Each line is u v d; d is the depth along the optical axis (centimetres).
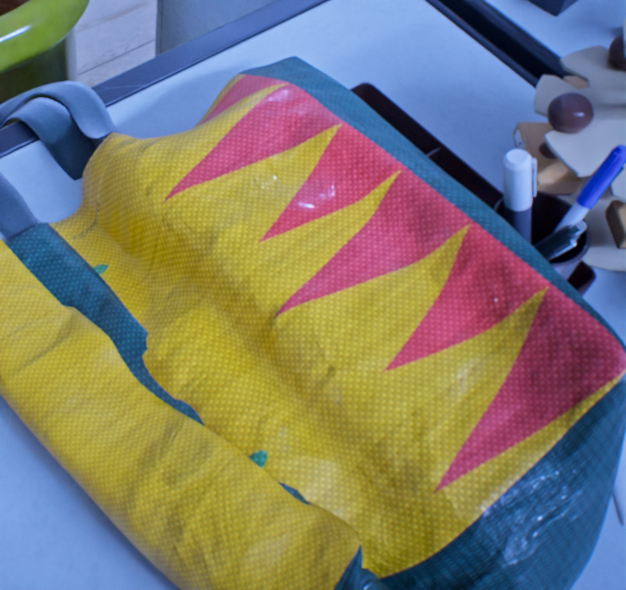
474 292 60.5
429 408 57.3
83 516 62.7
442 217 62.6
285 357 60.9
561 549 54.6
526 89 85.4
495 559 54.1
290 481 57.7
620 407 54.5
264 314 62.0
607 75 72.9
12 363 65.2
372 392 58.0
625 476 63.7
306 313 61.0
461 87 85.6
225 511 56.1
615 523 62.3
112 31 196.1
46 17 127.9
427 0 92.8
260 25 90.6
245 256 63.7
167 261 68.2
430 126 82.8
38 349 66.1
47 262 72.8
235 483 57.1
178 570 56.8
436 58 87.8
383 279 62.4
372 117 73.7
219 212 66.0
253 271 63.0
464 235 61.4
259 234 64.8
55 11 128.7
